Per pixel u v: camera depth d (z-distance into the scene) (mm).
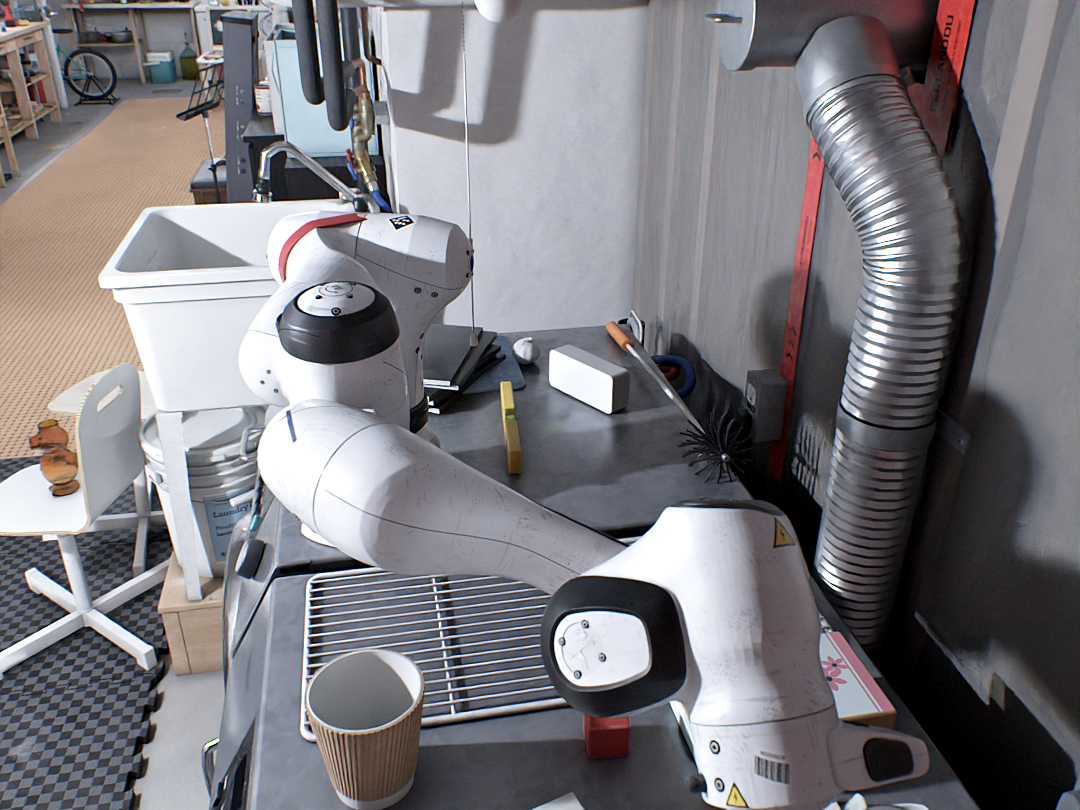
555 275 2164
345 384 816
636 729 916
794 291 1377
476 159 2006
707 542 551
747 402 1471
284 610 1071
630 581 577
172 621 2274
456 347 1600
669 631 552
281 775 863
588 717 877
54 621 2493
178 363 1997
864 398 1014
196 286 1910
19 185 6742
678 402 1467
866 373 1002
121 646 2377
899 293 948
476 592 1103
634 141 2059
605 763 879
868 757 535
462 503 717
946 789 855
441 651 1013
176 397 2037
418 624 1052
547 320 2211
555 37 1927
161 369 1996
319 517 722
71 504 2279
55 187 6676
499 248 2107
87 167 7234
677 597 560
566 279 2174
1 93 8669
